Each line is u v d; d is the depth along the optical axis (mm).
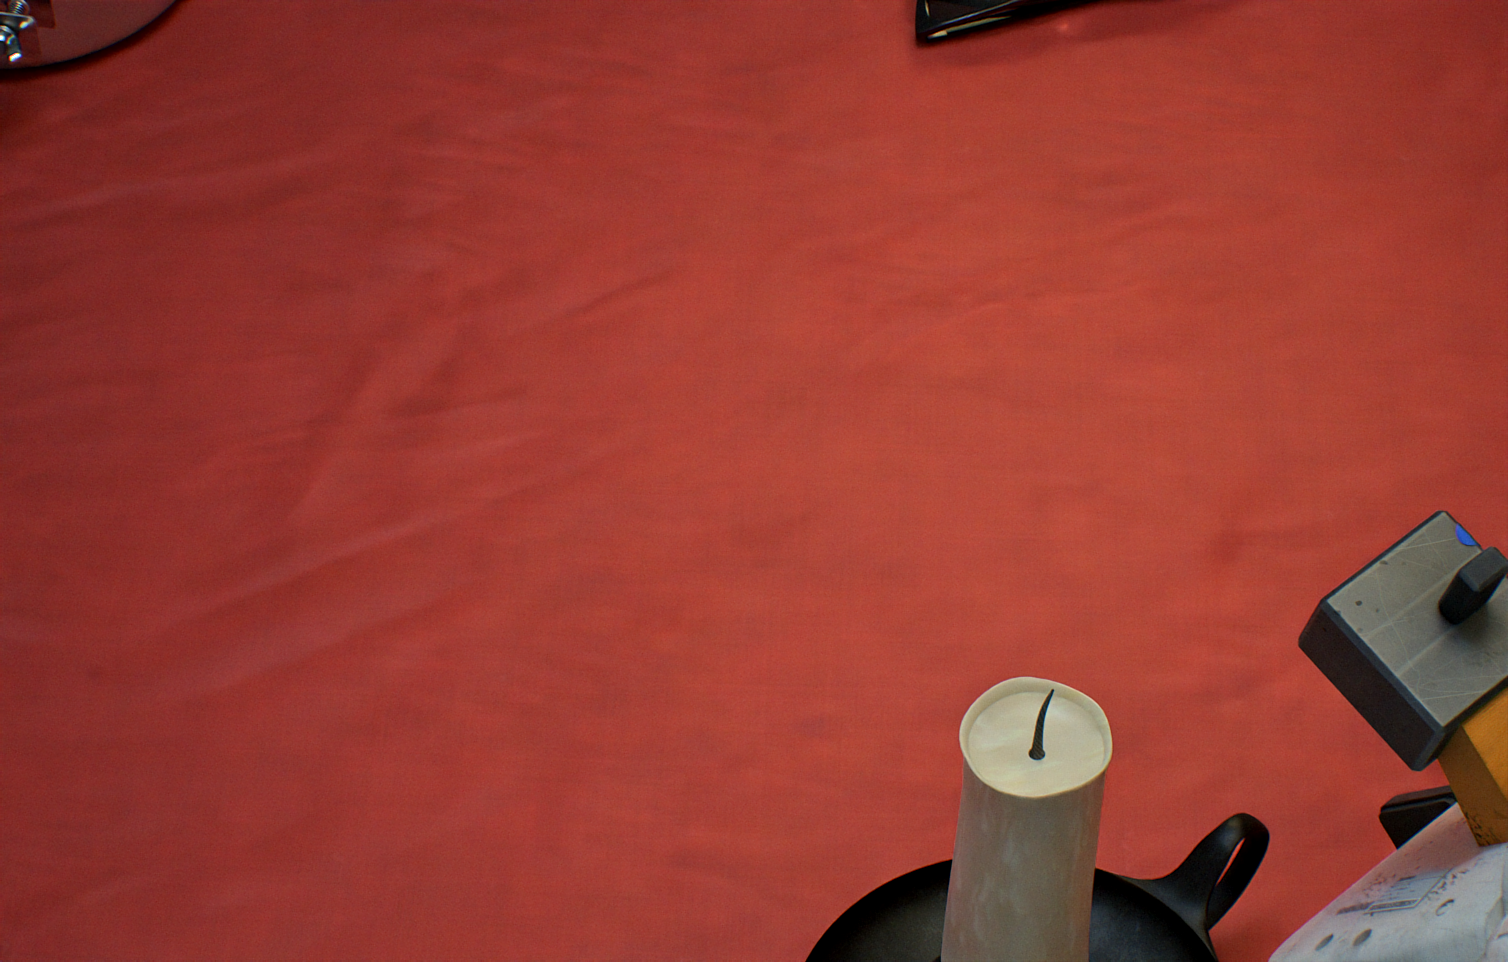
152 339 1406
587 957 1222
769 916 1233
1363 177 1468
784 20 1527
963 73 1507
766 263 1434
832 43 1518
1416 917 889
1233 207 1456
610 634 1312
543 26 1524
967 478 1362
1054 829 1048
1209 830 1257
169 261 1433
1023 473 1364
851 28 1524
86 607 1318
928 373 1396
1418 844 944
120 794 1264
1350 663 883
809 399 1387
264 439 1372
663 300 1421
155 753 1276
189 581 1327
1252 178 1467
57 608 1318
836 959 1177
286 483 1358
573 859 1248
